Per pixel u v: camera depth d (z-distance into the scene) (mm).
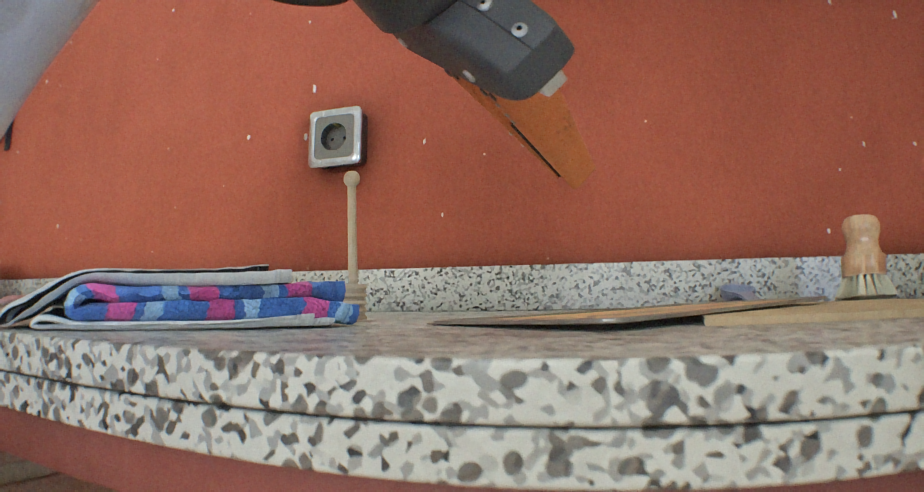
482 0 195
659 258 733
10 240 1093
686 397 145
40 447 227
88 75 1040
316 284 342
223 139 921
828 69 675
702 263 698
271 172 891
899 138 643
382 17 208
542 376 155
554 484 153
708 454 143
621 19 757
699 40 727
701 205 721
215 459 196
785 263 668
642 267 718
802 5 686
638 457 148
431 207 818
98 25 1045
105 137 1008
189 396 186
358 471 169
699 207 721
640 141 745
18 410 219
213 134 928
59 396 208
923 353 126
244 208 902
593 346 190
